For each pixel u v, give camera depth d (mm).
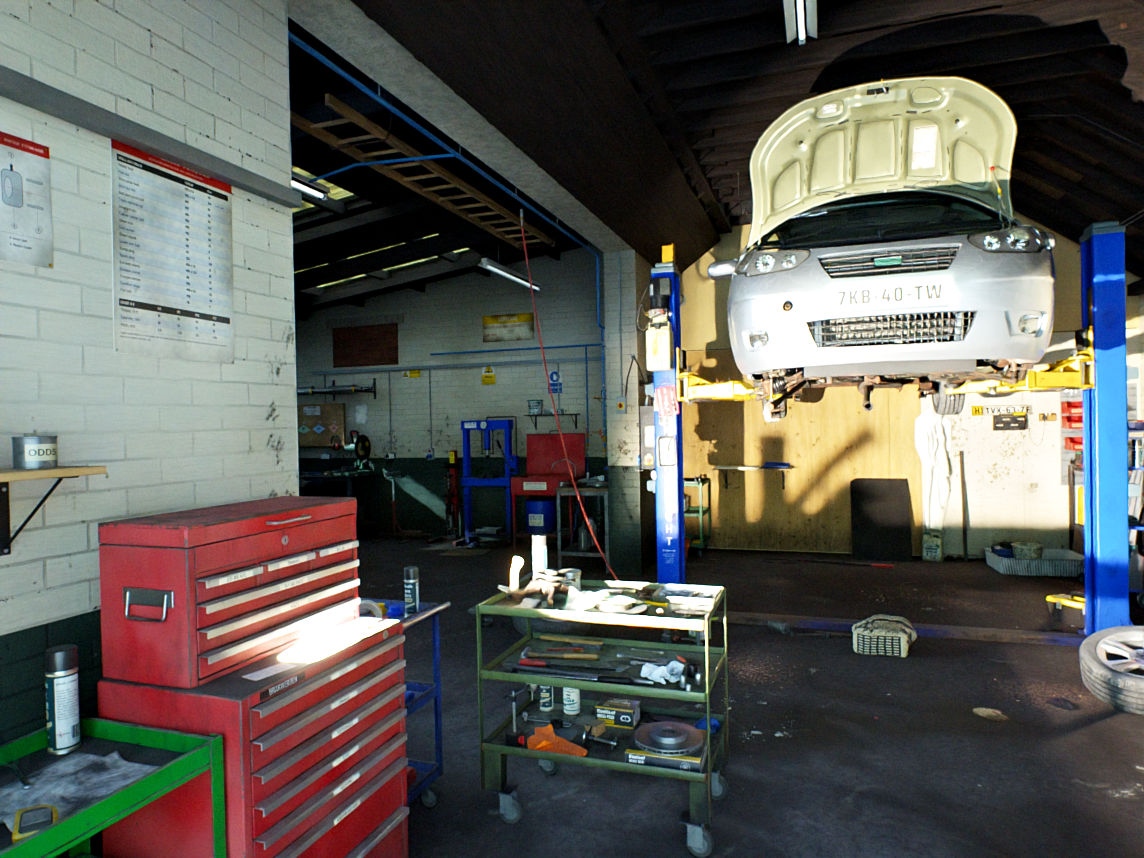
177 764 1530
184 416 2140
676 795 3066
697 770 2605
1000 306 3408
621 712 3040
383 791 2167
